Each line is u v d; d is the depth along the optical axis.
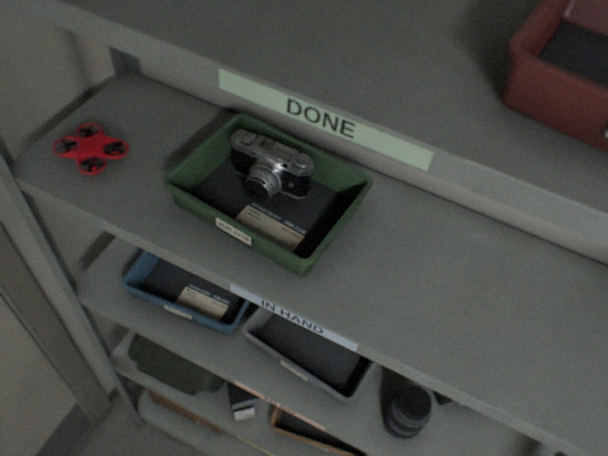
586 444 0.649
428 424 1.018
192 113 0.941
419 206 0.859
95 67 1.047
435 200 0.870
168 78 0.975
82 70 1.067
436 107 0.445
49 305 1.270
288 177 0.803
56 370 1.445
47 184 0.812
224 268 0.752
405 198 0.866
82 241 1.309
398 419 0.935
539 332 0.738
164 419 1.721
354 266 0.775
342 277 0.762
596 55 0.505
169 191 0.827
